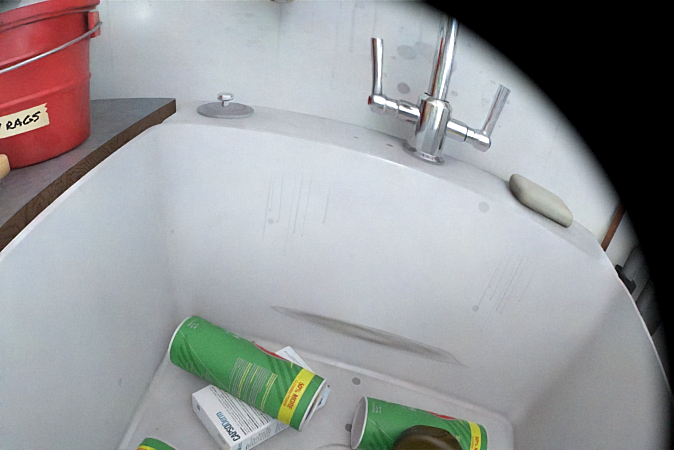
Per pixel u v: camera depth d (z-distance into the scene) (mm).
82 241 328
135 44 384
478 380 513
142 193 398
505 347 452
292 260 486
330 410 548
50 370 338
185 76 419
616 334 293
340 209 409
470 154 373
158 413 545
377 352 550
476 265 389
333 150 356
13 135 292
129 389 506
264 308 561
